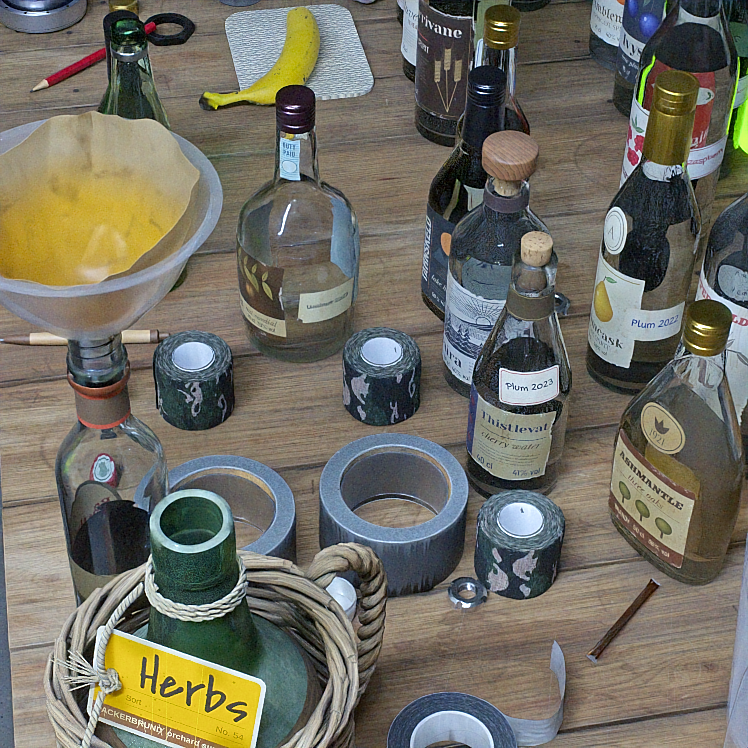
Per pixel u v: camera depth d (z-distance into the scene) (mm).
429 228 1310
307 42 1581
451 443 1252
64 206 884
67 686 846
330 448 1246
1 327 1337
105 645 813
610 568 1167
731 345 1144
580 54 1639
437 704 1046
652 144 1157
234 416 1269
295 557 1151
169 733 830
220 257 1405
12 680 1090
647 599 1148
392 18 1681
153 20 1656
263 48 1631
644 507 1137
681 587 1156
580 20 1685
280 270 1243
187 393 1230
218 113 1556
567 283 1388
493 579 1139
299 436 1255
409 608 1138
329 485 1143
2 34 1647
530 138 1167
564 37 1661
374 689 1090
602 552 1178
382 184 1482
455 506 1131
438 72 1472
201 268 1394
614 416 1276
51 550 1170
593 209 1462
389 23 1674
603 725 1077
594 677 1100
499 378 1132
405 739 1027
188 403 1236
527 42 1653
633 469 1130
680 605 1144
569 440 1257
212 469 1154
